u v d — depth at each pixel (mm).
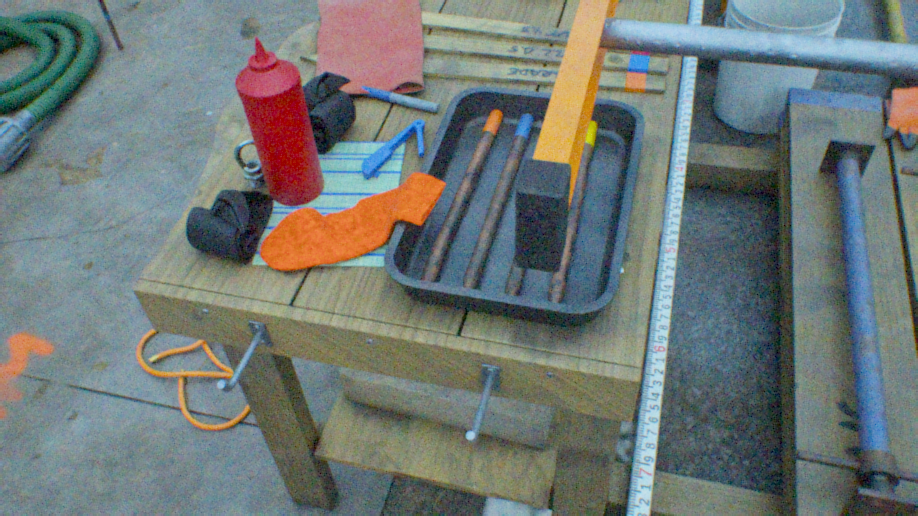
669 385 1803
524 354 906
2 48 2895
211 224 988
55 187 2383
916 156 1973
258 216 1072
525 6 1411
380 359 977
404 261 988
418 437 1475
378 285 987
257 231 1021
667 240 1949
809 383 1551
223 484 1696
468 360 929
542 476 1409
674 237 1955
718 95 2400
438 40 1337
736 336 1884
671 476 1558
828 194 1900
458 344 921
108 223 2264
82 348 1964
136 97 2675
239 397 1843
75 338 1987
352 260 1015
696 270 2029
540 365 899
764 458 1670
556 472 1271
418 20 1378
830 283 1716
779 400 1761
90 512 1669
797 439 1472
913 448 1448
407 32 1349
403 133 1162
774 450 1681
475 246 997
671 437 1714
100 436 1792
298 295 983
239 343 1037
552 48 1303
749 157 2174
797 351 1603
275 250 1023
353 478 1689
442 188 1030
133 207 2304
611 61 1270
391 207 1049
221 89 2680
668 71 1257
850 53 753
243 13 3008
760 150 2191
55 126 2589
